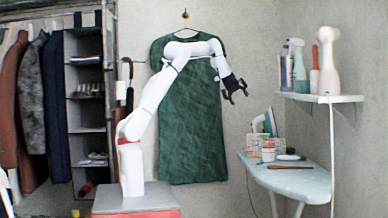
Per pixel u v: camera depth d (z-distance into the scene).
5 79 1.889
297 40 1.841
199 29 2.499
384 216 1.192
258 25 2.506
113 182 2.106
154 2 2.475
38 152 1.975
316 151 1.934
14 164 1.932
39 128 1.969
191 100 2.444
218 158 2.491
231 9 2.492
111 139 2.089
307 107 2.061
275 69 2.535
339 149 1.620
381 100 1.216
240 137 2.570
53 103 1.963
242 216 2.622
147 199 1.578
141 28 2.488
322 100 1.351
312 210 2.002
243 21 2.501
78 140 2.311
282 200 2.619
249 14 2.498
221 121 2.461
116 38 2.441
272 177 1.619
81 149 2.368
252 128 2.332
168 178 2.485
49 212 2.586
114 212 1.444
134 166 1.609
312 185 1.451
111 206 1.490
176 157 2.479
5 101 1.877
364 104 1.354
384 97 1.193
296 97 1.632
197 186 2.593
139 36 2.493
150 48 2.429
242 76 2.534
